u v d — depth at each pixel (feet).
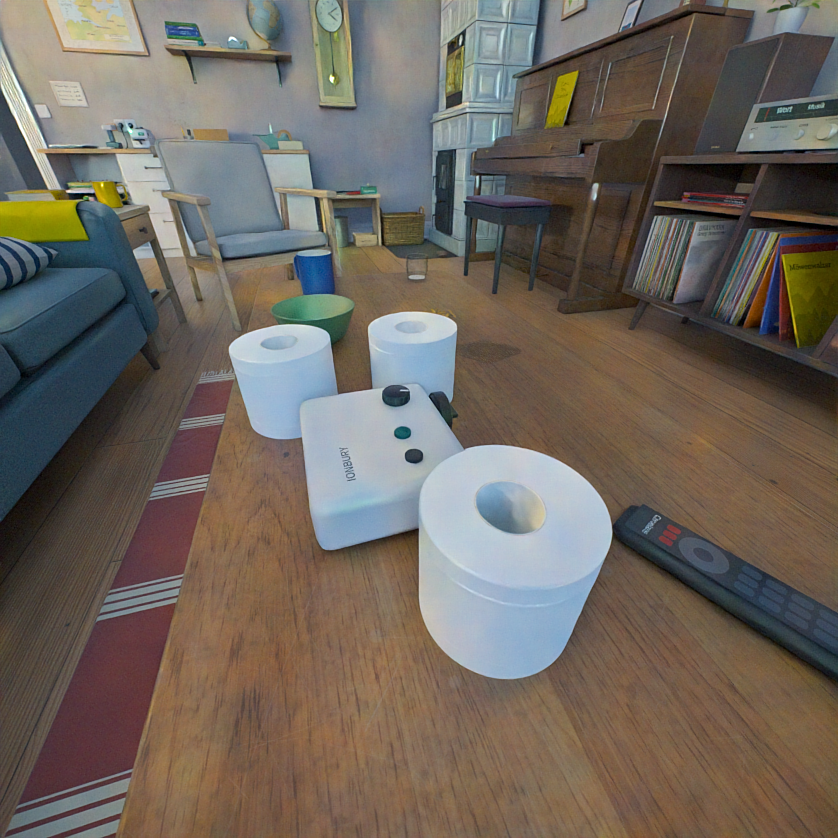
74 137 10.202
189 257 7.050
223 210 7.024
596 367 5.093
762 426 3.942
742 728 0.708
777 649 0.823
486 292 8.078
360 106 11.467
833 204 4.487
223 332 6.190
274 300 2.945
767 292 4.396
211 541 1.062
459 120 9.932
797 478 3.291
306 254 3.003
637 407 1.640
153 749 0.685
